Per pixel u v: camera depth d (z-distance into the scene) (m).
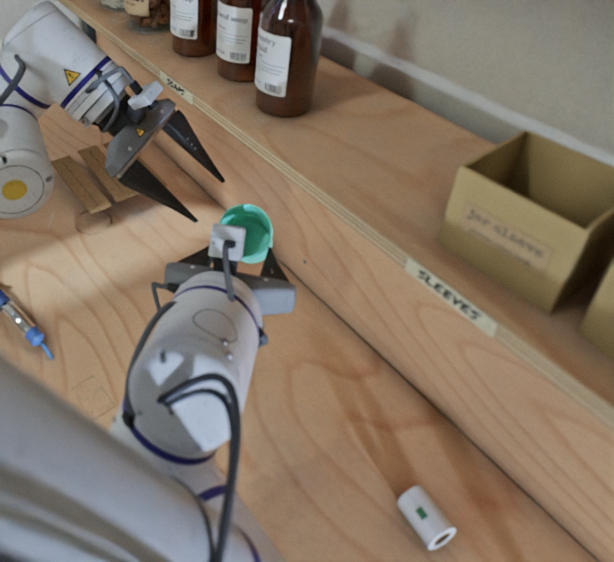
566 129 0.658
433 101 0.801
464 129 0.737
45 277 1.154
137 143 0.849
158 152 1.497
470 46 0.732
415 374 0.922
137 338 1.028
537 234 0.461
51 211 1.320
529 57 0.672
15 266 1.182
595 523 0.719
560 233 0.446
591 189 0.510
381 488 0.808
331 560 0.739
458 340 0.827
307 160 0.660
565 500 0.747
